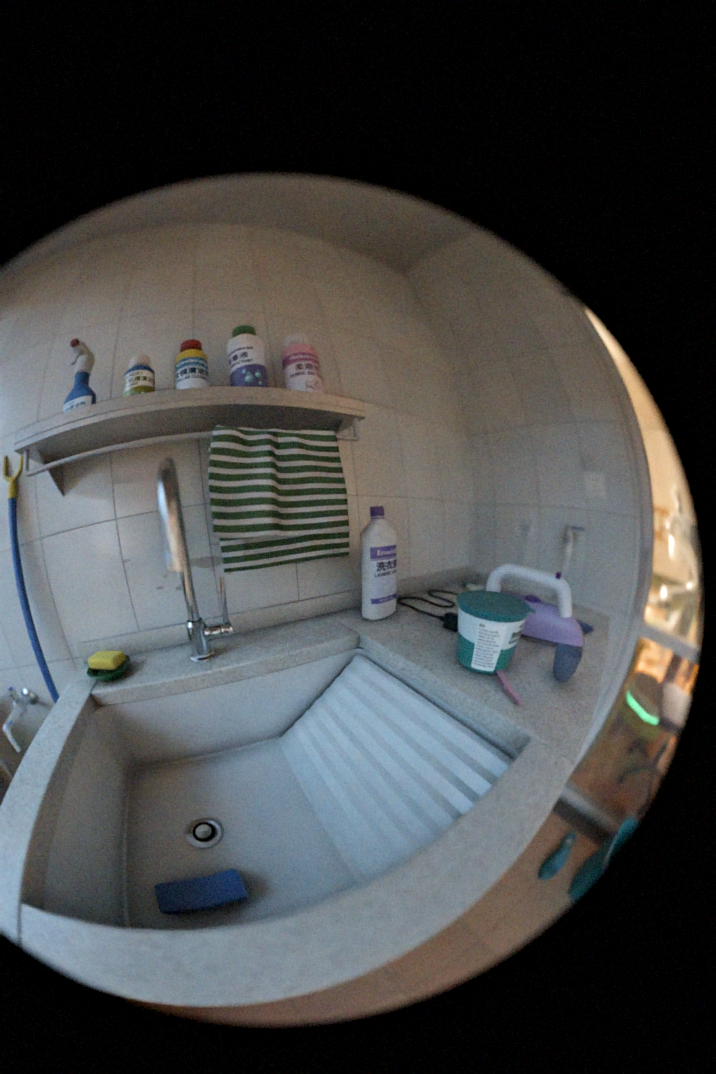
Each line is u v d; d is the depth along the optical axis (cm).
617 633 27.5
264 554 48.2
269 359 46.7
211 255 27.0
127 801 35.2
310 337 47.2
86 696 36.7
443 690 32.0
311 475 42.4
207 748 48.7
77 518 44.0
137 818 31.9
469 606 30.6
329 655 51.7
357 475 61.8
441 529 76.3
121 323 31.5
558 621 29.4
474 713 26.2
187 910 14.7
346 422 46.5
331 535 50.9
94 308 25.7
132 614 52.9
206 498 52.2
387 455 63.1
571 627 26.9
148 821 31.7
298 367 40.0
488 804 12.5
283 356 41.0
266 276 35.7
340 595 66.5
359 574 68.9
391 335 52.6
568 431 30.2
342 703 47.7
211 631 48.0
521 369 33.8
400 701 38.7
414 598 69.8
